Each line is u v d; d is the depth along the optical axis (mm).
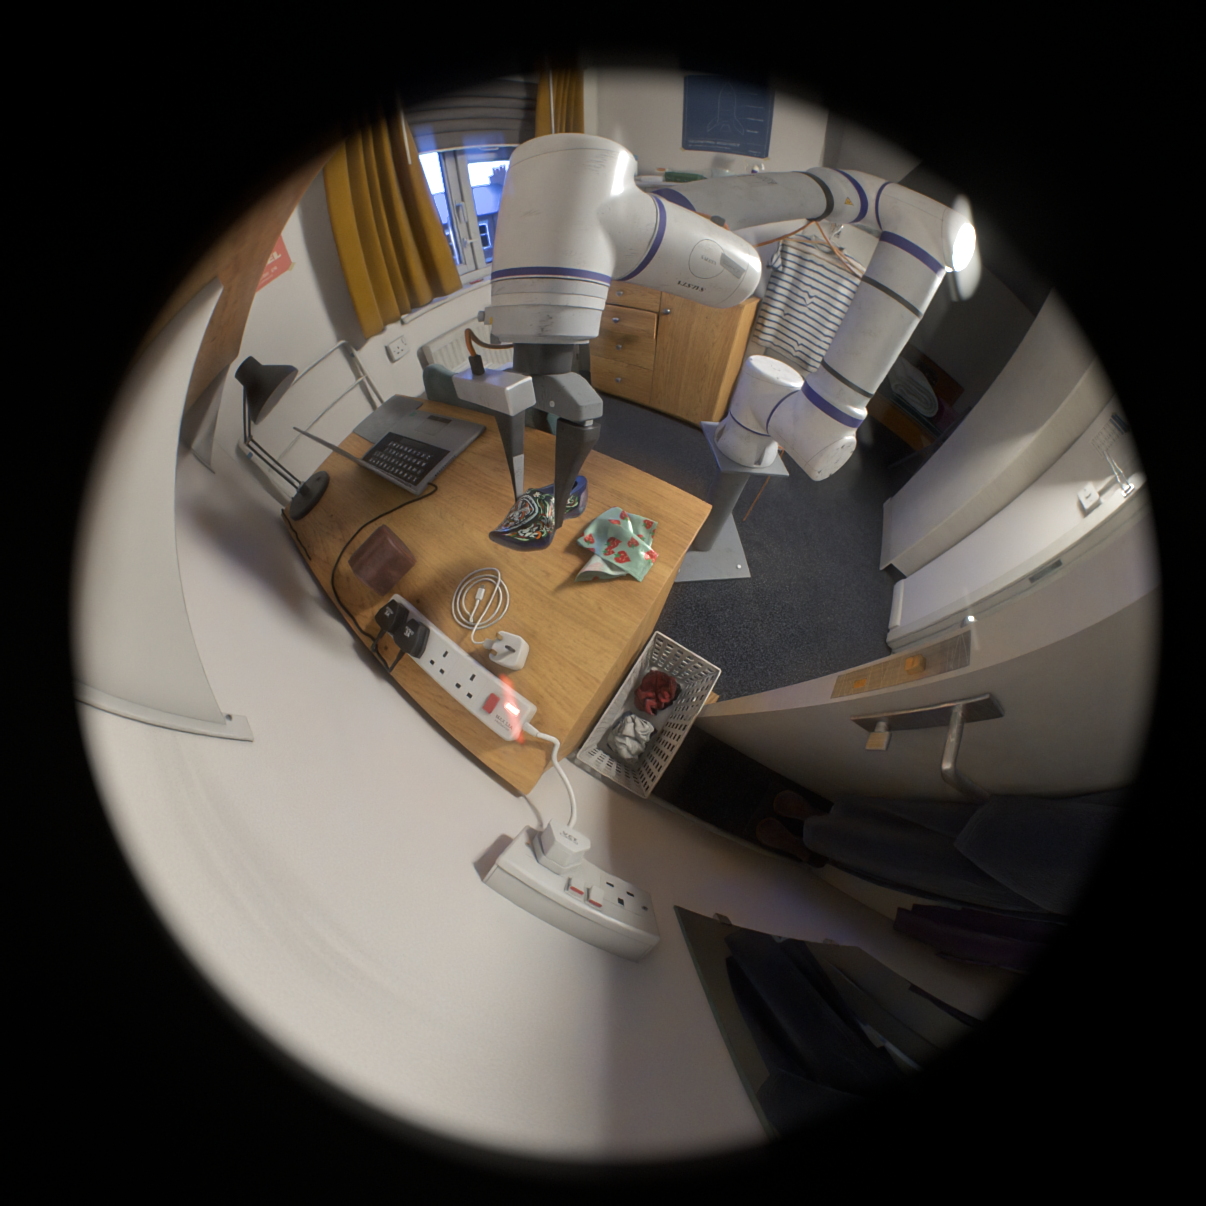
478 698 376
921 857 227
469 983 70
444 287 636
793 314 852
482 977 79
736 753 1060
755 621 1233
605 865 315
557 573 474
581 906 164
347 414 780
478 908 137
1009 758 117
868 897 484
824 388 424
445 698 408
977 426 577
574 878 192
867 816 445
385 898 94
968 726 152
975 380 1283
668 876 364
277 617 245
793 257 583
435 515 516
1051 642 52
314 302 317
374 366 742
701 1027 75
